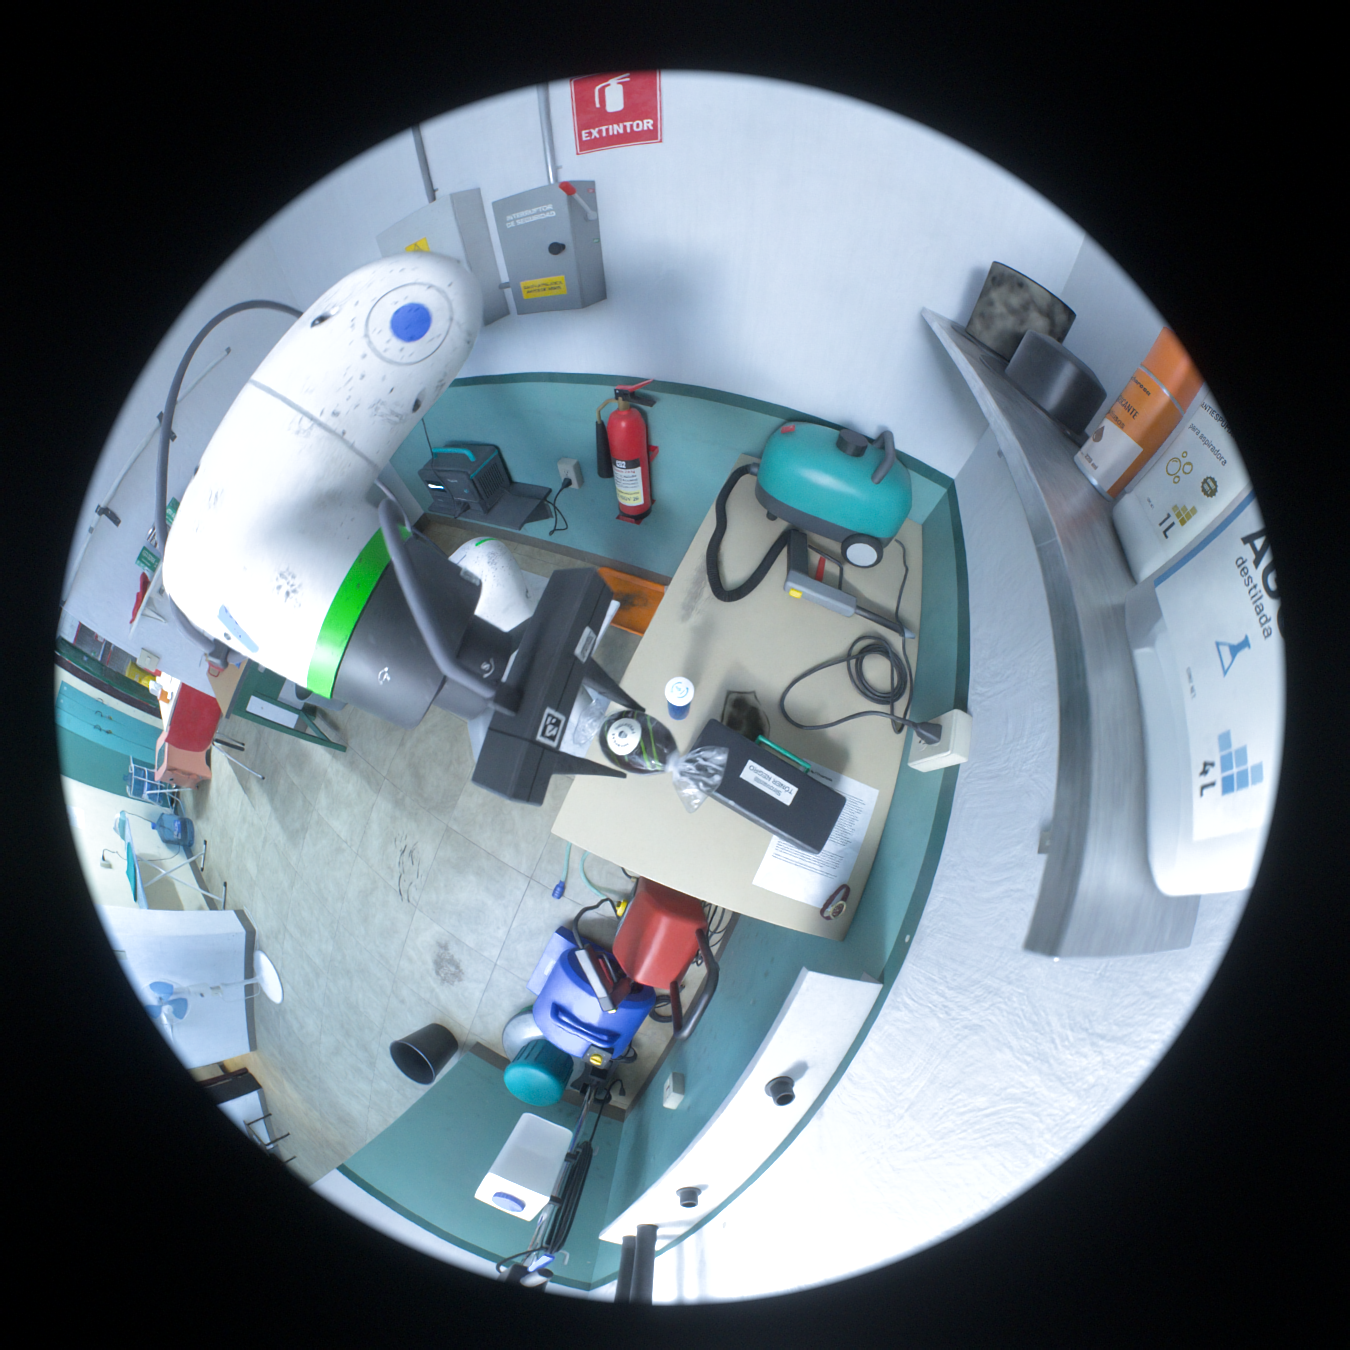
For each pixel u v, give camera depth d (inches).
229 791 52.58
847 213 8.68
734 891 21.66
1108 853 2.18
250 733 58.72
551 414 38.60
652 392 32.00
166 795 42.04
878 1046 10.81
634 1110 32.92
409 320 3.10
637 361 28.66
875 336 17.88
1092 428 7.23
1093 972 3.63
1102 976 3.19
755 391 28.02
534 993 44.70
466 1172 11.80
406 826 53.73
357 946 44.37
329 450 3.58
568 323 25.42
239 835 48.78
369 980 41.96
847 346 19.95
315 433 3.16
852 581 29.54
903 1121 5.78
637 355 27.95
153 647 17.68
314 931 43.87
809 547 29.89
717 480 41.02
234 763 55.49
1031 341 5.28
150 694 49.76
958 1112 4.17
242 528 2.81
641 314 23.25
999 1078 4.01
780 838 22.29
